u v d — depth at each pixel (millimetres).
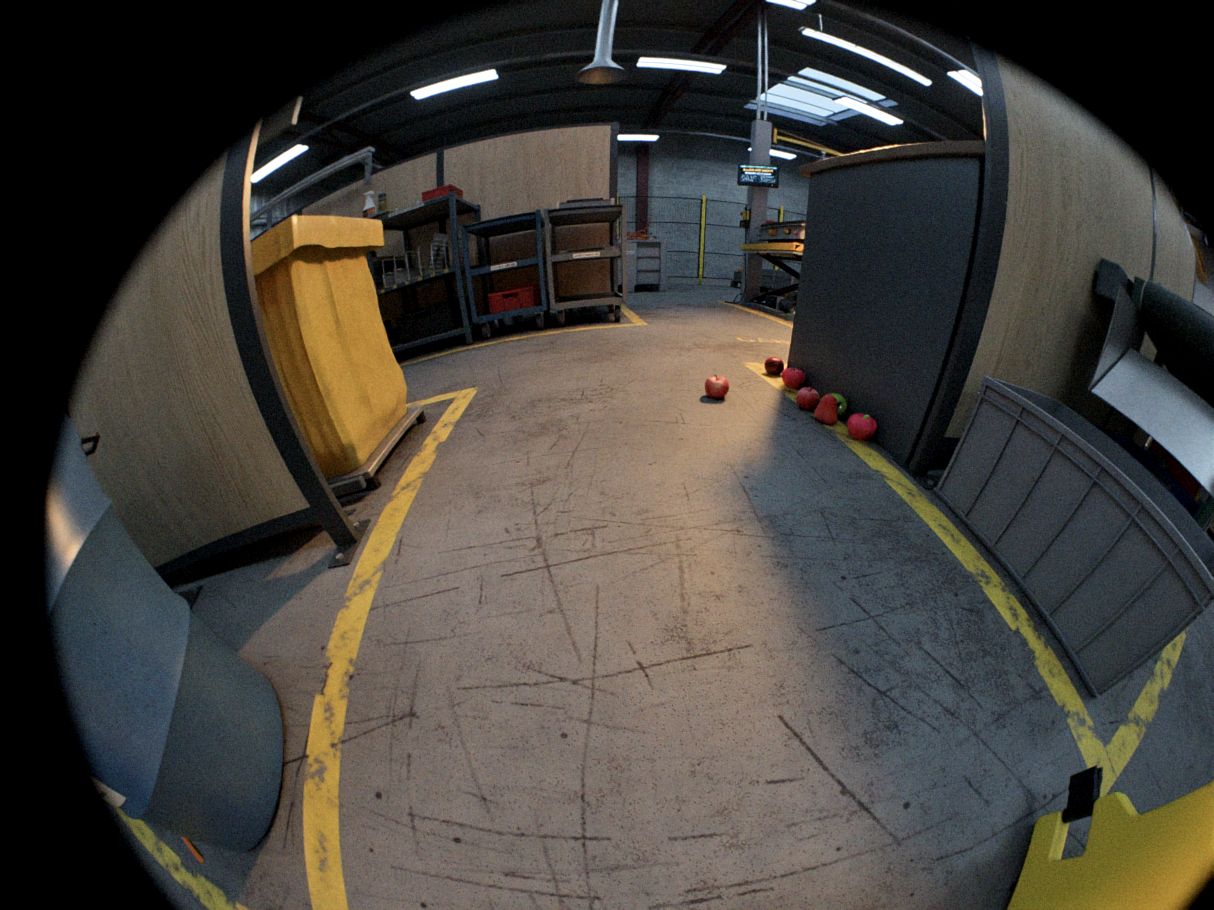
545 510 648
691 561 567
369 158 712
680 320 2154
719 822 307
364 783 284
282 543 574
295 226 191
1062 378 602
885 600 517
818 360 1044
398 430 817
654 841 291
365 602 480
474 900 215
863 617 495
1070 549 412
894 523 651
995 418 519
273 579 495
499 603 498
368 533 600
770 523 635
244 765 181
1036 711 358
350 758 302
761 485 716
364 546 573
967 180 265
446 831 269
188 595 405
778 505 672
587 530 611
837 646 462
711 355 1431
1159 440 304
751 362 1377
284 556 544
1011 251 339
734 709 402
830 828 294
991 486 573
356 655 410
